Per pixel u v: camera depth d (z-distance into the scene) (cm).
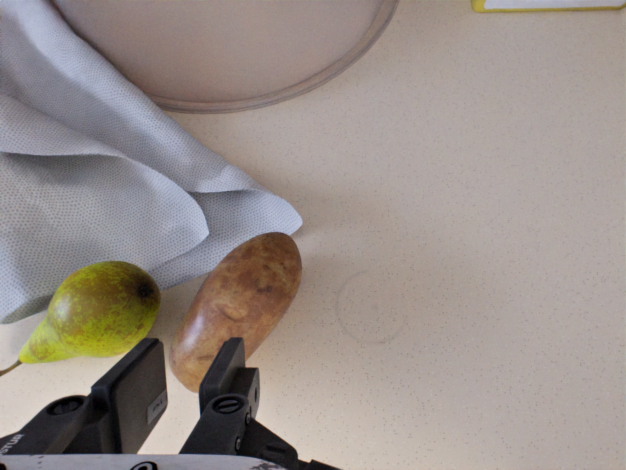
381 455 23.5
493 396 24.4
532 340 25.5
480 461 23.2
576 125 30.9
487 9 34.6
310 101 32.2
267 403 24.6
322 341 25.8
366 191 29.4
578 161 29.8
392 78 32.8
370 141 30.8
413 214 28.7
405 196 29.2
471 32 34.3
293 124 31.5
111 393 12.2
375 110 31.8
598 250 27.4
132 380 13.3
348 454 23.5
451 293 26.6
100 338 21.4
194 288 27.2
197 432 10.2
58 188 27.9
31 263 24.8
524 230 28.0
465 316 26.1
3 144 26.5
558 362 25.0
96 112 31.2
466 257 27.5
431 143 30.6
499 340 25.5
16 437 10.1
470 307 26.3
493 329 25.8
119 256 27.8
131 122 30.1
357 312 26.4
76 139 27.7
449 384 24.7
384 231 28.3
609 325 25.7
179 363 21.8
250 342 21.8
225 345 14.9
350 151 30.6
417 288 26.8
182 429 24.2
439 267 27.3
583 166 29.6
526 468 23.1
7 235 24.9
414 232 28.2
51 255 25.9
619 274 26.8
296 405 24.5
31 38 33.2
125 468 7.9
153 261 27.7
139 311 22.1
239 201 29.2
